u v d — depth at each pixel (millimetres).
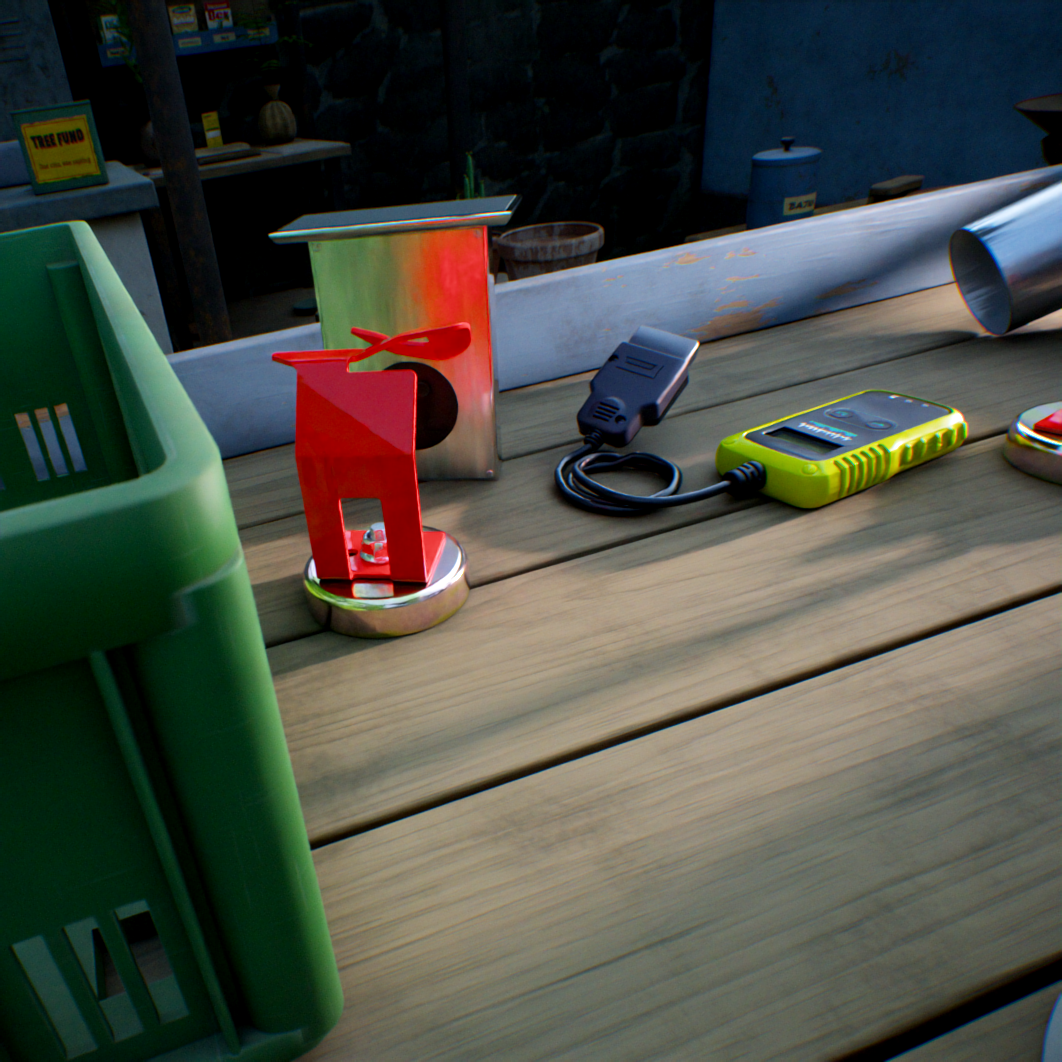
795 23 3172
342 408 369
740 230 1905
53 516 138
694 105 3683
